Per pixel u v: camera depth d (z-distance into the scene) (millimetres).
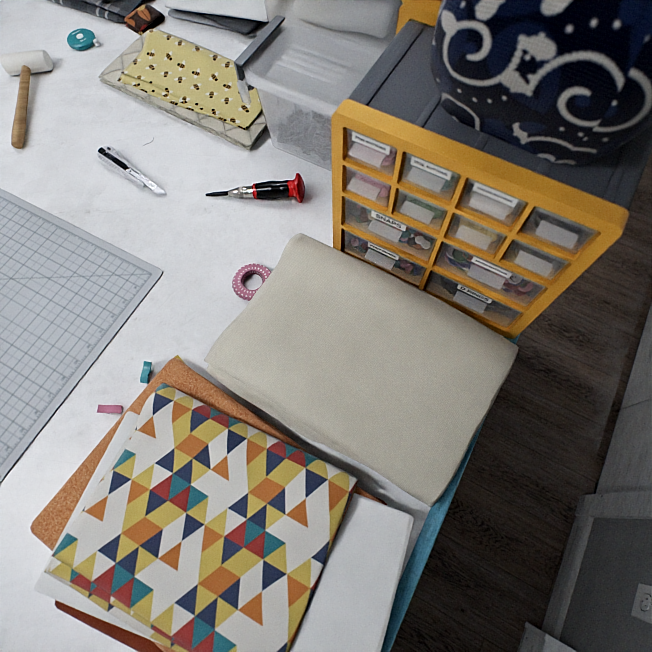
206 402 536
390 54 447
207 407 516
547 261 438
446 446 486
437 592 1244
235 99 736
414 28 462
